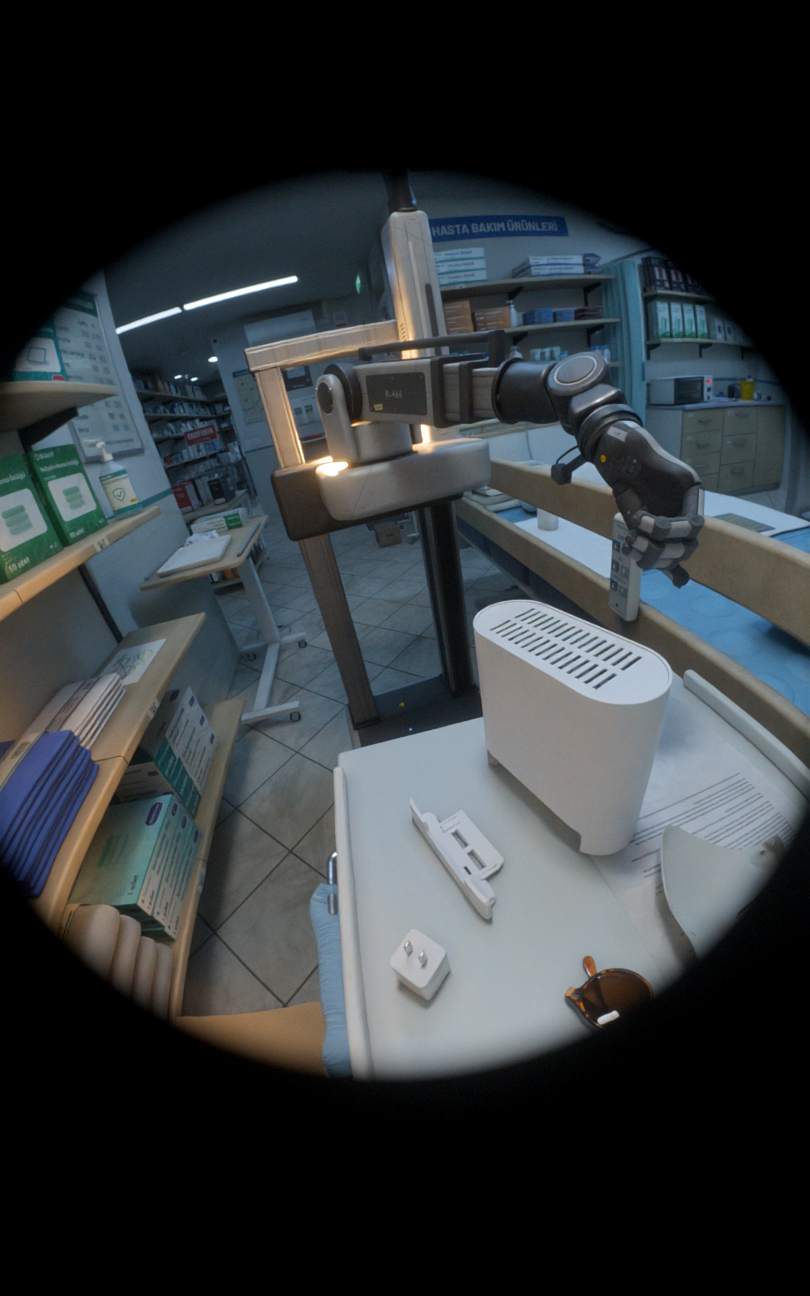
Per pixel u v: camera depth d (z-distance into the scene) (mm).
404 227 671
